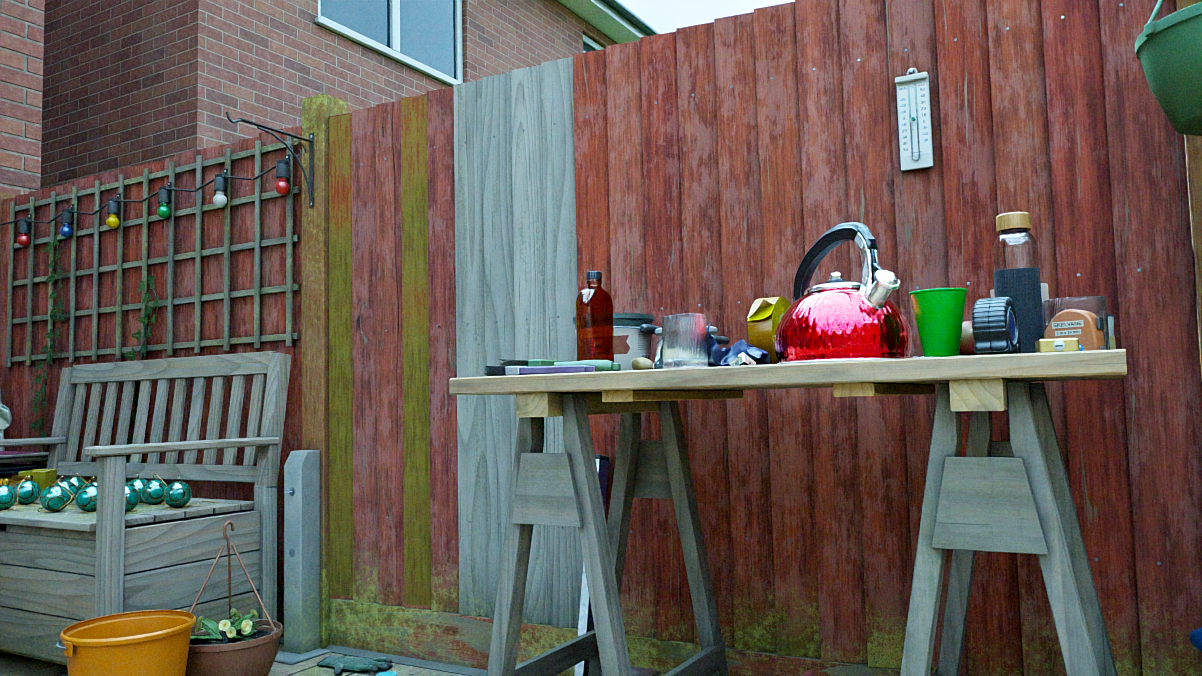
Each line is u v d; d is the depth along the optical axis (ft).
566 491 5.173
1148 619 5.382
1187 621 5.310
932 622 4.174
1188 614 5.311
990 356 3.932
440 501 8.188
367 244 8.834
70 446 10.597
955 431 4.165
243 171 9.812
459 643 7.987
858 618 6.276
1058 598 3.917
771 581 6.610
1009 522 3.995
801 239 6.628
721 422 6.869
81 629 6.847
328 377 8.975
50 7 19.574
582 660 6.351
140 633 7.153
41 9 13.104
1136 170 5.547
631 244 7.332
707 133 7.046
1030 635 5.697
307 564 8.662
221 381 9.416
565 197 7.687
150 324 10.518
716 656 6.054
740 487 6.734
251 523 8.605
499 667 5.394
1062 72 5.777
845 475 6.365
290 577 8.654
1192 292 5.401
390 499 8.503
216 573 8.241
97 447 7.296
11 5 12.744
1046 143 5.834
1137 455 5.454
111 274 11.007
